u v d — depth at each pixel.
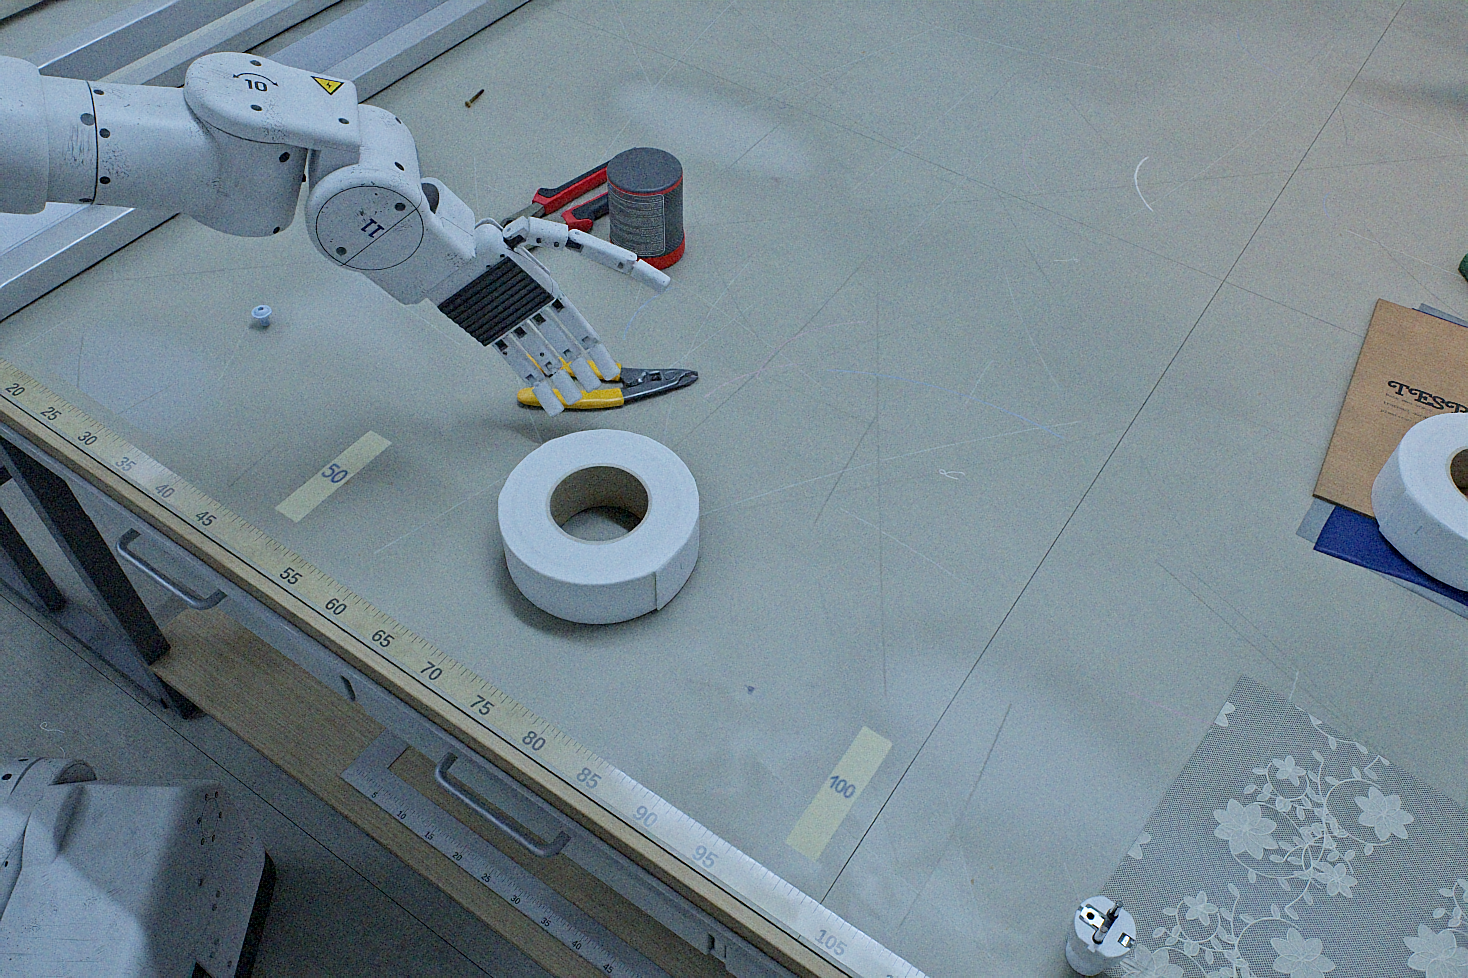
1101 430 1.070
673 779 0.839
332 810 1.761
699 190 1.278
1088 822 0.829
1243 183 1.319
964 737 0.868
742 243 1.223
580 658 0.900
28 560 1.844
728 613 0.930
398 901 1.678
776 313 1.156
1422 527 0.955
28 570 1.852
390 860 1.716
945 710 0.882
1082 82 1.441
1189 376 1.119
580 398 1.008
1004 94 1.418
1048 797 0.840
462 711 0.870
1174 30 1.528
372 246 0.825
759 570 0.958
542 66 1.424
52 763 1.407
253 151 0.769
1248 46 1.508
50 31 1.442
